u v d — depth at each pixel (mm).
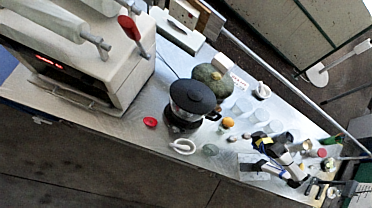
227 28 1674
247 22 1643
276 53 2013
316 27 1529
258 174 1214
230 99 1043
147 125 807
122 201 1442
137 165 1463
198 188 1772
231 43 1720
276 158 845
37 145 1123
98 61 481
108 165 1356
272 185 1310
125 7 441
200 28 660
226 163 1092
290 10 1446
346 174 3114
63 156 1205
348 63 2719
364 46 1824
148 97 823
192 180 1729
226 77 895
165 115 793
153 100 836
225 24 1657
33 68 549
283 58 2053
